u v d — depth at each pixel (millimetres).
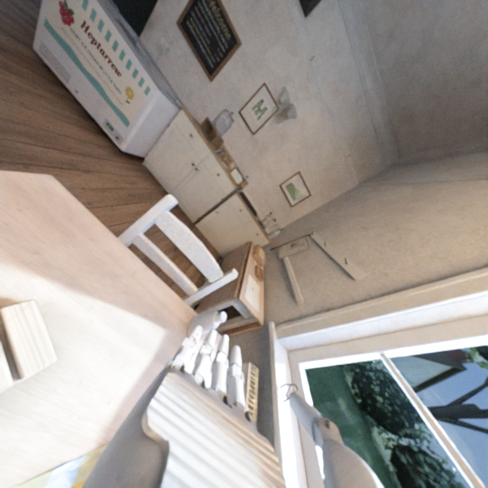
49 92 996
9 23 998
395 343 464
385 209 953
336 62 1225
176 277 448
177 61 1374
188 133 1286
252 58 1291
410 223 727
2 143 657
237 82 1385
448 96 890
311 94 1347
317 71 1254
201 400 58
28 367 141
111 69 997
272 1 1121
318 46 1198
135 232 379
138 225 371
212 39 1264
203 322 319
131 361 226
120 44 928
